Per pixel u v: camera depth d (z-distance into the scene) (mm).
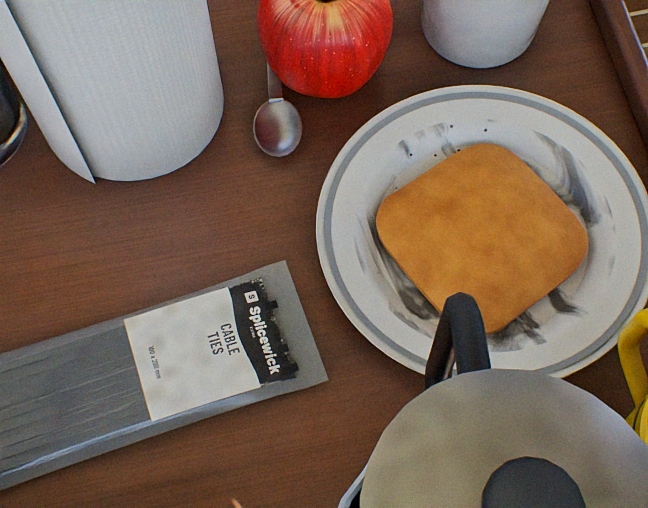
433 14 560
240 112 571
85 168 534
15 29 421
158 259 530
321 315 517
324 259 511
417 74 583
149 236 536
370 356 507
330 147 561
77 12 413
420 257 515
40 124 521
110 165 534
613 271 512
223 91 577
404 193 533
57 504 475
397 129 548
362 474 297
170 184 550
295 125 562
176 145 532
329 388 500
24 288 523
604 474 286
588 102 575
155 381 485
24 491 477
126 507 474
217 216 542
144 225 539
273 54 531
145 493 477
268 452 485
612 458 290
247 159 557
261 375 490
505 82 581
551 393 301
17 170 553
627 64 565
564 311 511
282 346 498
